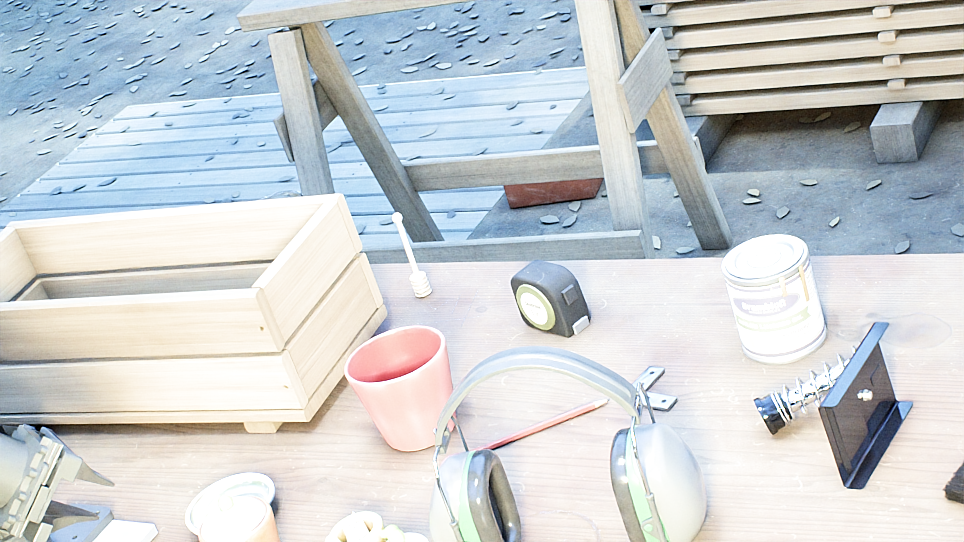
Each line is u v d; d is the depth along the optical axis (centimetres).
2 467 134.7
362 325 192.6
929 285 171.6
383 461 173.9
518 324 189.8
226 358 181.5
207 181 468.1
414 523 162.9
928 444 149.8
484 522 146.8
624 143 306.5
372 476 172.1
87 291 213.2
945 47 350.5
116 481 186.6
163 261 205.0
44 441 135.2
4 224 486.3
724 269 166.9
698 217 345.1
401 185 366.8
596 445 165.0
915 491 144.8
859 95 365.5
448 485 147.6
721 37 372.8
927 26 349.8
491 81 468.6
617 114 305.3
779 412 155.6
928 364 160.1
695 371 170.9
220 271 202.2
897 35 354.6
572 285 182.7
